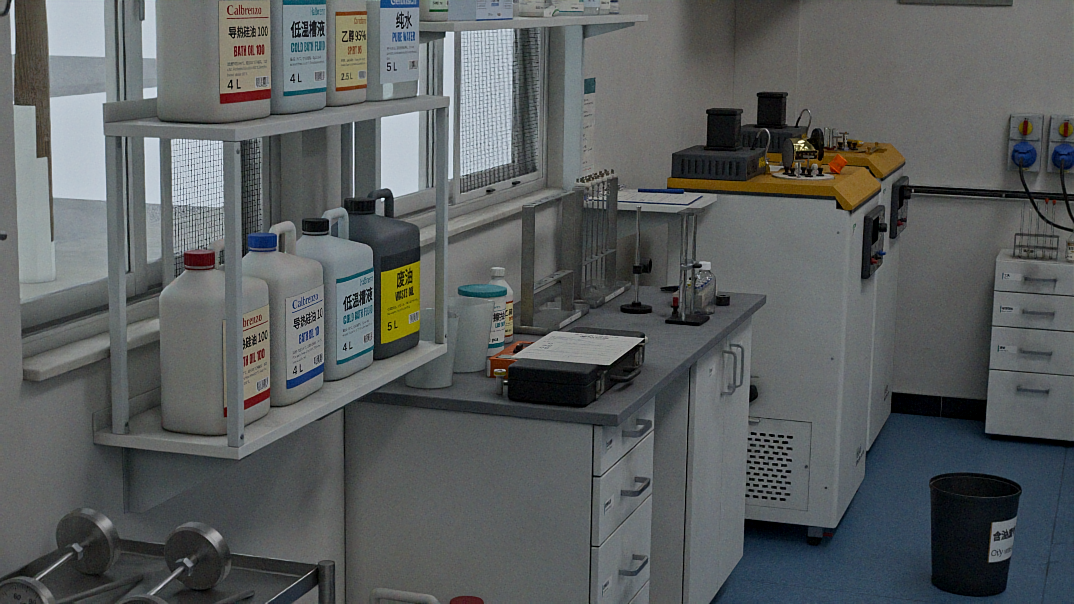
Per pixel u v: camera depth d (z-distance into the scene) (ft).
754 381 17.641
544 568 11.909
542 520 11.856
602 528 11.799
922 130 22.828
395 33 10.767
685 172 17.510
